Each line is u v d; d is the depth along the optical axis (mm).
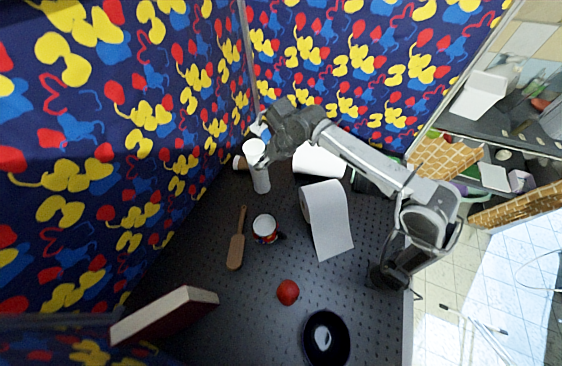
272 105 430
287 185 820
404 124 811
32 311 379
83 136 376
